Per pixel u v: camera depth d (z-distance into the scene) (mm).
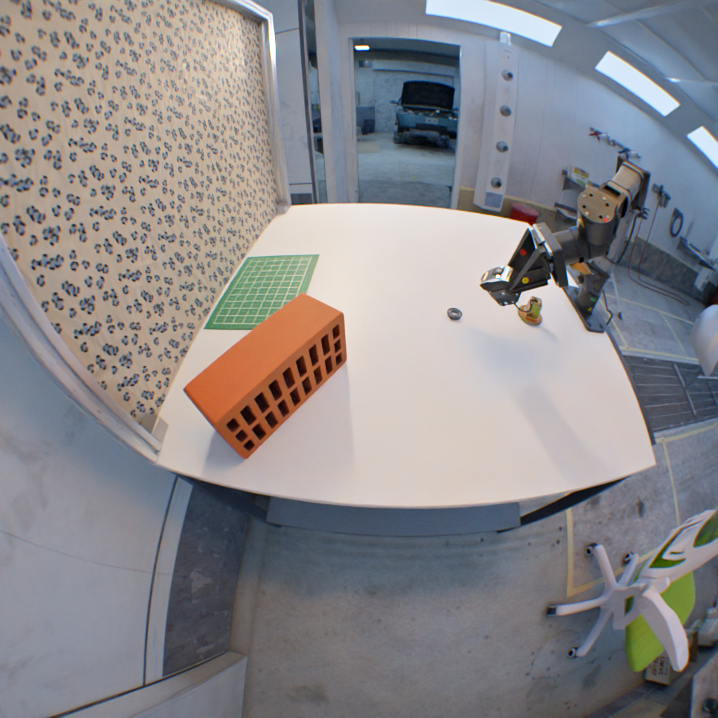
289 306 449
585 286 372
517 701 321
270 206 938
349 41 1453
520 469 374
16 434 180
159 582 443
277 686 521
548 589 731
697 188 1039
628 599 316
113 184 269
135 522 433
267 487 380
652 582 244
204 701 256
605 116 1233
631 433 370
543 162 1995
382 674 584
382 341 556
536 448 393
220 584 739
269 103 693
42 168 125
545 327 571
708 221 1214
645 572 317
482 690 433
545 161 1978
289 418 456
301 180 2076
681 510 662
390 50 6319
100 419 277
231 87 474
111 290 325
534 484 354
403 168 4563
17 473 165
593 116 1315
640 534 721
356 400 474
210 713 235
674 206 1494
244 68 484
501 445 405
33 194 129
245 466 401
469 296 641
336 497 371
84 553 254
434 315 600
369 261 743
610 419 401
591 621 508
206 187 533
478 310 609
